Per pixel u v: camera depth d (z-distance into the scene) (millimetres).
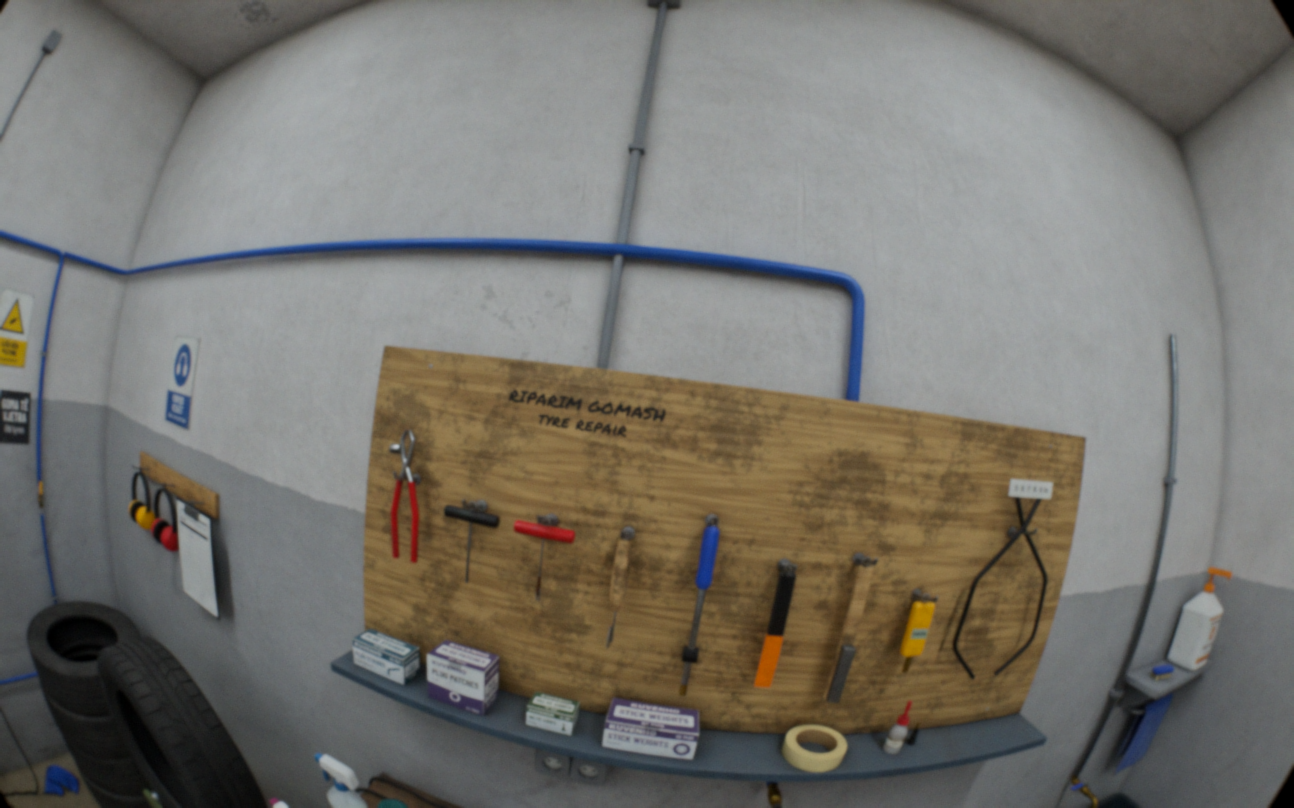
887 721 663
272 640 865
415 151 898
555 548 752
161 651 566
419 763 802
